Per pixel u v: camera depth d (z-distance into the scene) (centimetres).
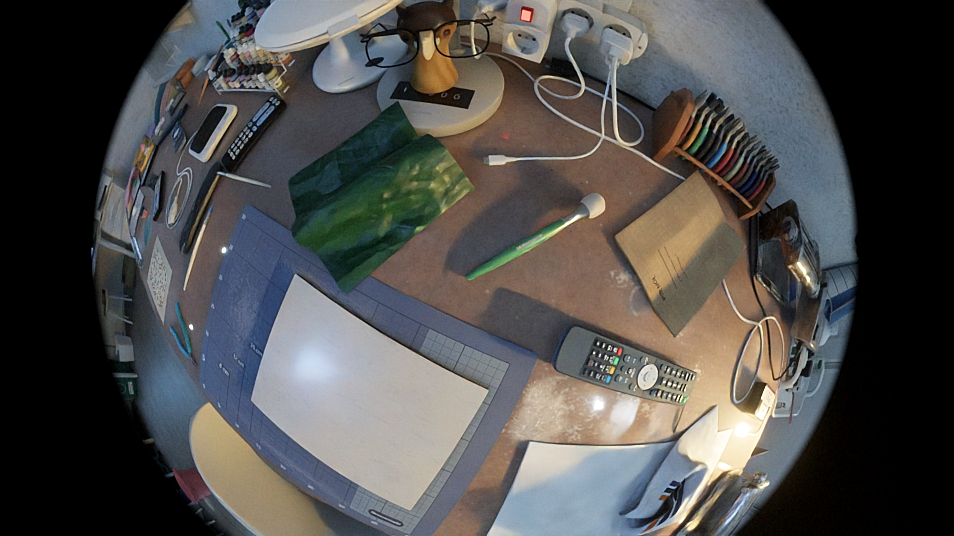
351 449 25.1
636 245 30.8
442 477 25.3
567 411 27.5
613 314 29.8
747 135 22.3
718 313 29.5
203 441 22.3
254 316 28.8
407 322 29.2
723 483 20.3
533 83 36.4
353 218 28.6
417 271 30.6
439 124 31.6
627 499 23.6
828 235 19.0
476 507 24.5
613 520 22.6
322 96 36.2
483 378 28.1
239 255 30.4
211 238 31.3
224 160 32.1
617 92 36.7
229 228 31.6
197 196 31.2
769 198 33.4
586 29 24.0
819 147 11.3
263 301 29.3
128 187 32.8
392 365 27.5
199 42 36.4
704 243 31.0
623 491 24.0
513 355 28.6
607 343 27.1
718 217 31.4
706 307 29.8
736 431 24.6
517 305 30.0
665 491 20.2
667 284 30.0
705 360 28.2
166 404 77.7
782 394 32.3
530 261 31.0
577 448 26.1
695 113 25.3
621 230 31.8
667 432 26.2
